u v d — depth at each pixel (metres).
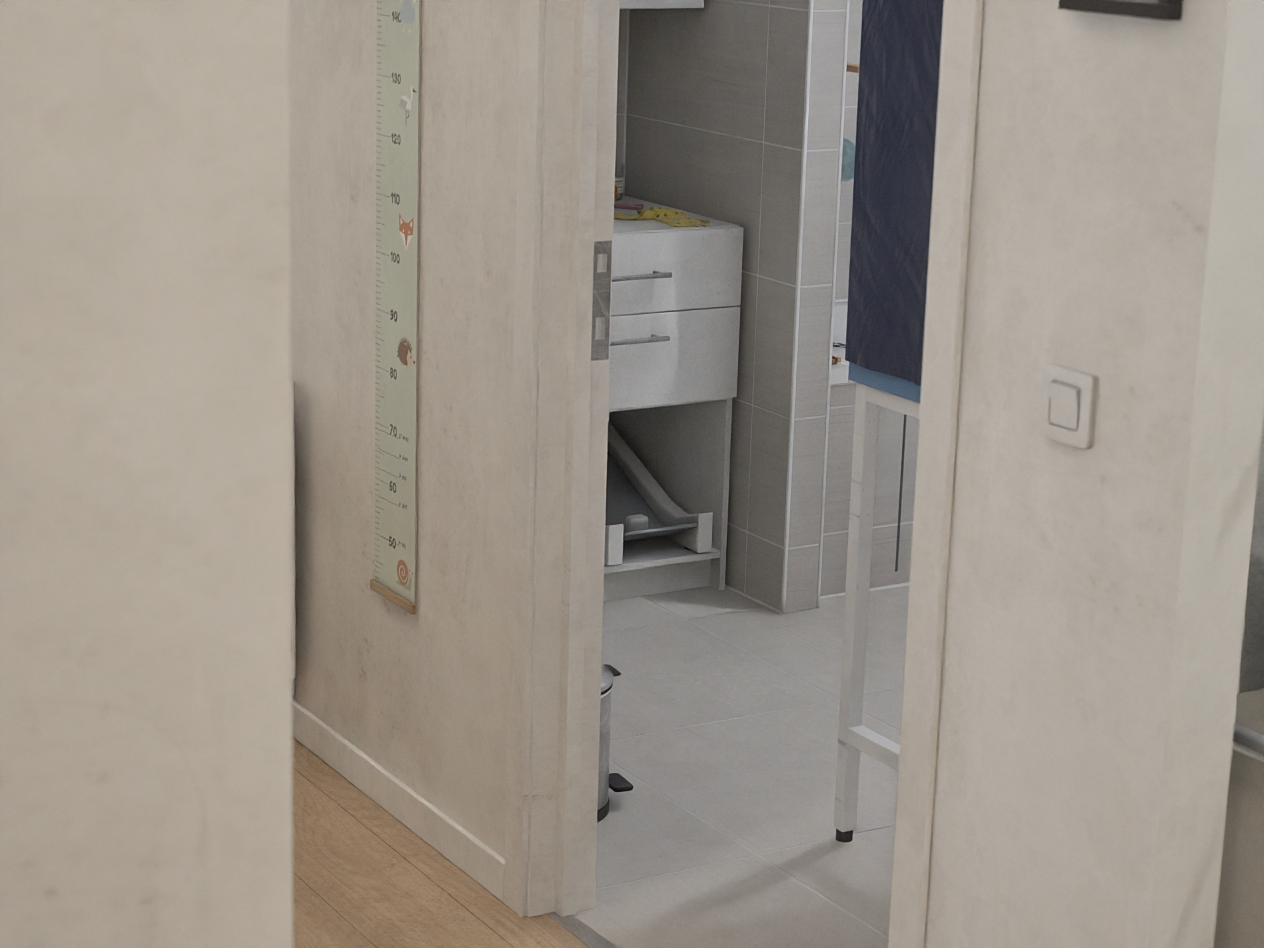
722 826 4.412
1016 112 2.767
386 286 4.225
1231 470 2.620
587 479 3.849
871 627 5.571
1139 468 2.652
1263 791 2.783
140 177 1.465
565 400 3.827
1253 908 2.814
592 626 3.931
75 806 1.536
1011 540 2.851
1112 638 2.717
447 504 4.119
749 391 5.677
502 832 4.066
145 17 1.445
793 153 5.429
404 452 4.230
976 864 2.970
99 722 1.531
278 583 1.572
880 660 5.345
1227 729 2.707
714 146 5.700
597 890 4.126
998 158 2.802
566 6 3.673
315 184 4.454
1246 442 2.622
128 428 1.497
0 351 1.446
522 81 3.723
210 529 1.540
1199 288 2.546
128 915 1.571
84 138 1.443
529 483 3.835
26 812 1.520
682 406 5.873
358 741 4.541
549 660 3.920
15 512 1.473
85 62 1.433
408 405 4.198
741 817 4.455
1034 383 2.788
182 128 1.472
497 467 3.949
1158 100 2.570
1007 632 2.875
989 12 2.790
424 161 4.064
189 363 1.508
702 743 4.818
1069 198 2.705
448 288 4.035
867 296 4.079
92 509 1.497
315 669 4.682
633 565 5.674
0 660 1.489
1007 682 2.884
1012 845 2.907
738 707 5.026
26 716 1.506
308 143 4.462
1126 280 2.640
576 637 3.905
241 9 1.474
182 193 1.481
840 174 5.455
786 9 5.397
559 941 3.930
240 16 1.474
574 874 4.008
